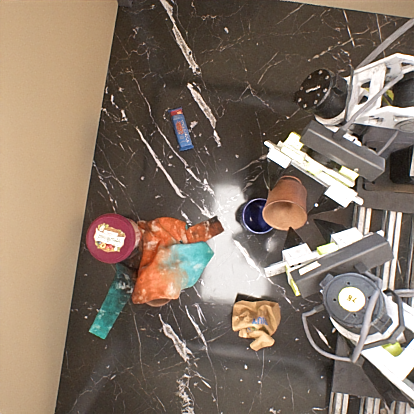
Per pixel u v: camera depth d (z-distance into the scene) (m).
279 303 0.708
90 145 0.695
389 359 0.287
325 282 0.322
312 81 0.392
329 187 0.470
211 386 0.701
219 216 0.717
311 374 0.702
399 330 0.266
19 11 0.394
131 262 0.710
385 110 0.338
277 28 0.735
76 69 0.573
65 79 0.538
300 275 0.349
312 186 0.719
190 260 0.676
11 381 0.499
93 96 0.671
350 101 0.386
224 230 0.715
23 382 0.538
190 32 0.735
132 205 0.718
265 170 0.721
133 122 0.726
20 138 0.435
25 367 0.538
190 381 0.702
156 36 0.734
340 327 0.329
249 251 0.713
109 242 0.604
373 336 0.306
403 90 0.353
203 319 0.707
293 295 0.709
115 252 0.603
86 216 0.717
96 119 0.708
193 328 0.706
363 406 0.687
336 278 0.316
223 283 0.710
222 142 0.724
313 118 0.726
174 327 0.707
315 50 0.732
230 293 0.710
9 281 0.456
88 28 0.598
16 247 0.462
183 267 0.662
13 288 0.469
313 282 0.342
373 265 0.332
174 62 0.732
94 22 0.621
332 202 0.478
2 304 0.447
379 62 0.355
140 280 0.614
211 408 0.699
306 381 0.701
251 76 0.730
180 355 0.704
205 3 0.738
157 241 0.694
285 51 0.732
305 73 0.730
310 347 0.704
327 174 0.468
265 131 0.725
